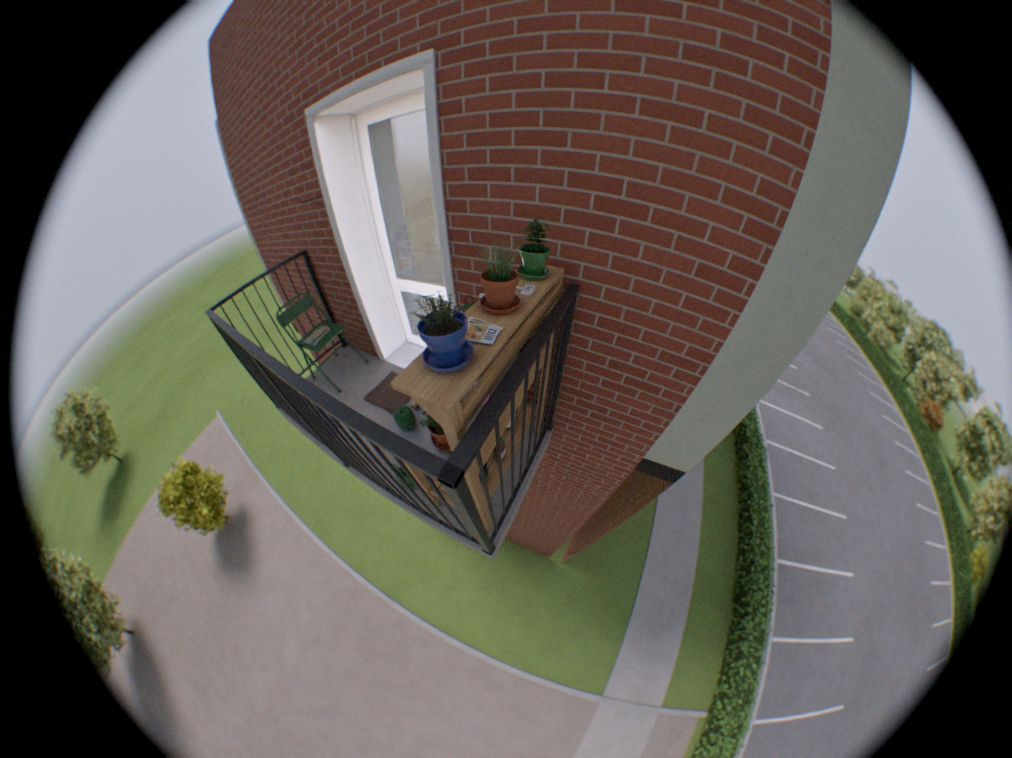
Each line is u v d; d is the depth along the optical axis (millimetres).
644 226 831
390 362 2346
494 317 749
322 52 531
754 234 649
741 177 550
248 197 1513
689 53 341
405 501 1409
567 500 2827
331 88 704
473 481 824
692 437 1427
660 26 305
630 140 636
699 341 1034
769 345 870
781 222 568
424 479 1243
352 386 2138
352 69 622
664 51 368
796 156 399
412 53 557
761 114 374
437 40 506
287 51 487
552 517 3479
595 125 642
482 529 910
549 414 1783
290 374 703
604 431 1740
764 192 539
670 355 1152
